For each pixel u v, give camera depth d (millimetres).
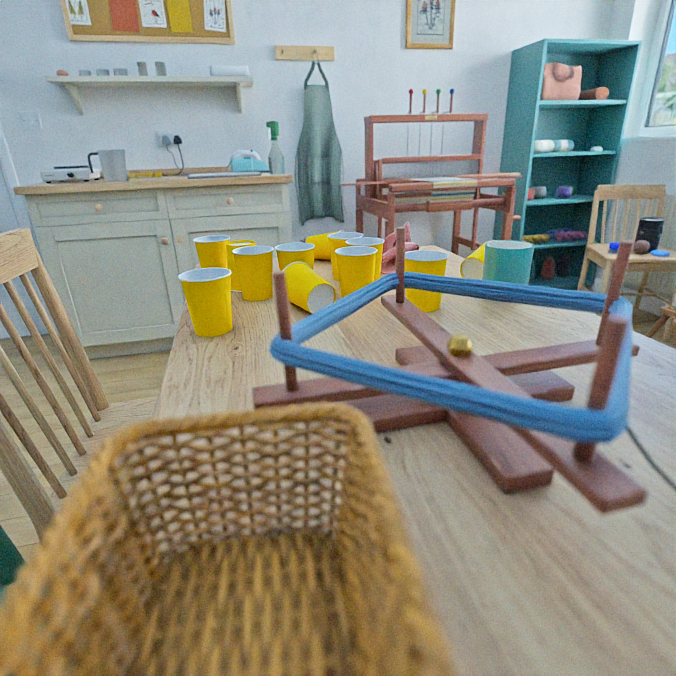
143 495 286
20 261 833
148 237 2181
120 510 263
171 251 2223
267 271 825
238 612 261
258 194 2225
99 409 1031
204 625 254
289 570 286
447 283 564
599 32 2841
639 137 2738
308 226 2872
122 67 2329
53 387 2110
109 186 2017
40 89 2283
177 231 2194
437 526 325
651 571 285
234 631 250
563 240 3128
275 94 2543
